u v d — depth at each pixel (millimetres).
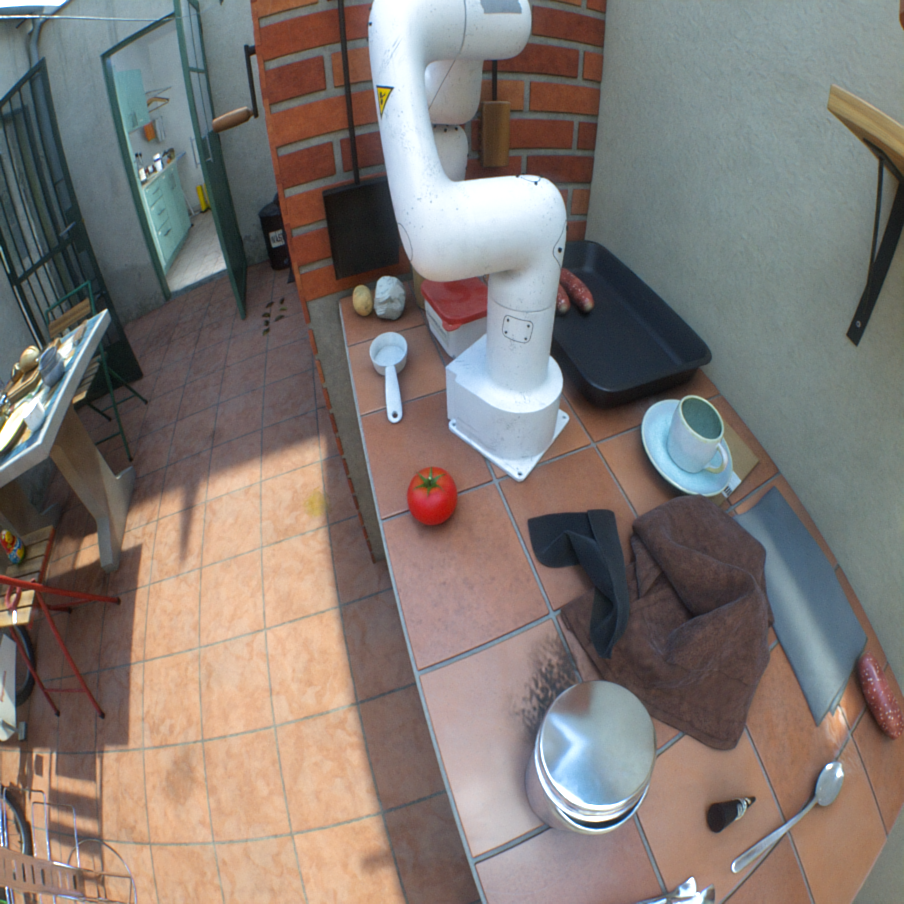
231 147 2312
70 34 981
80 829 656
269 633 1231
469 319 583
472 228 318
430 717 339
